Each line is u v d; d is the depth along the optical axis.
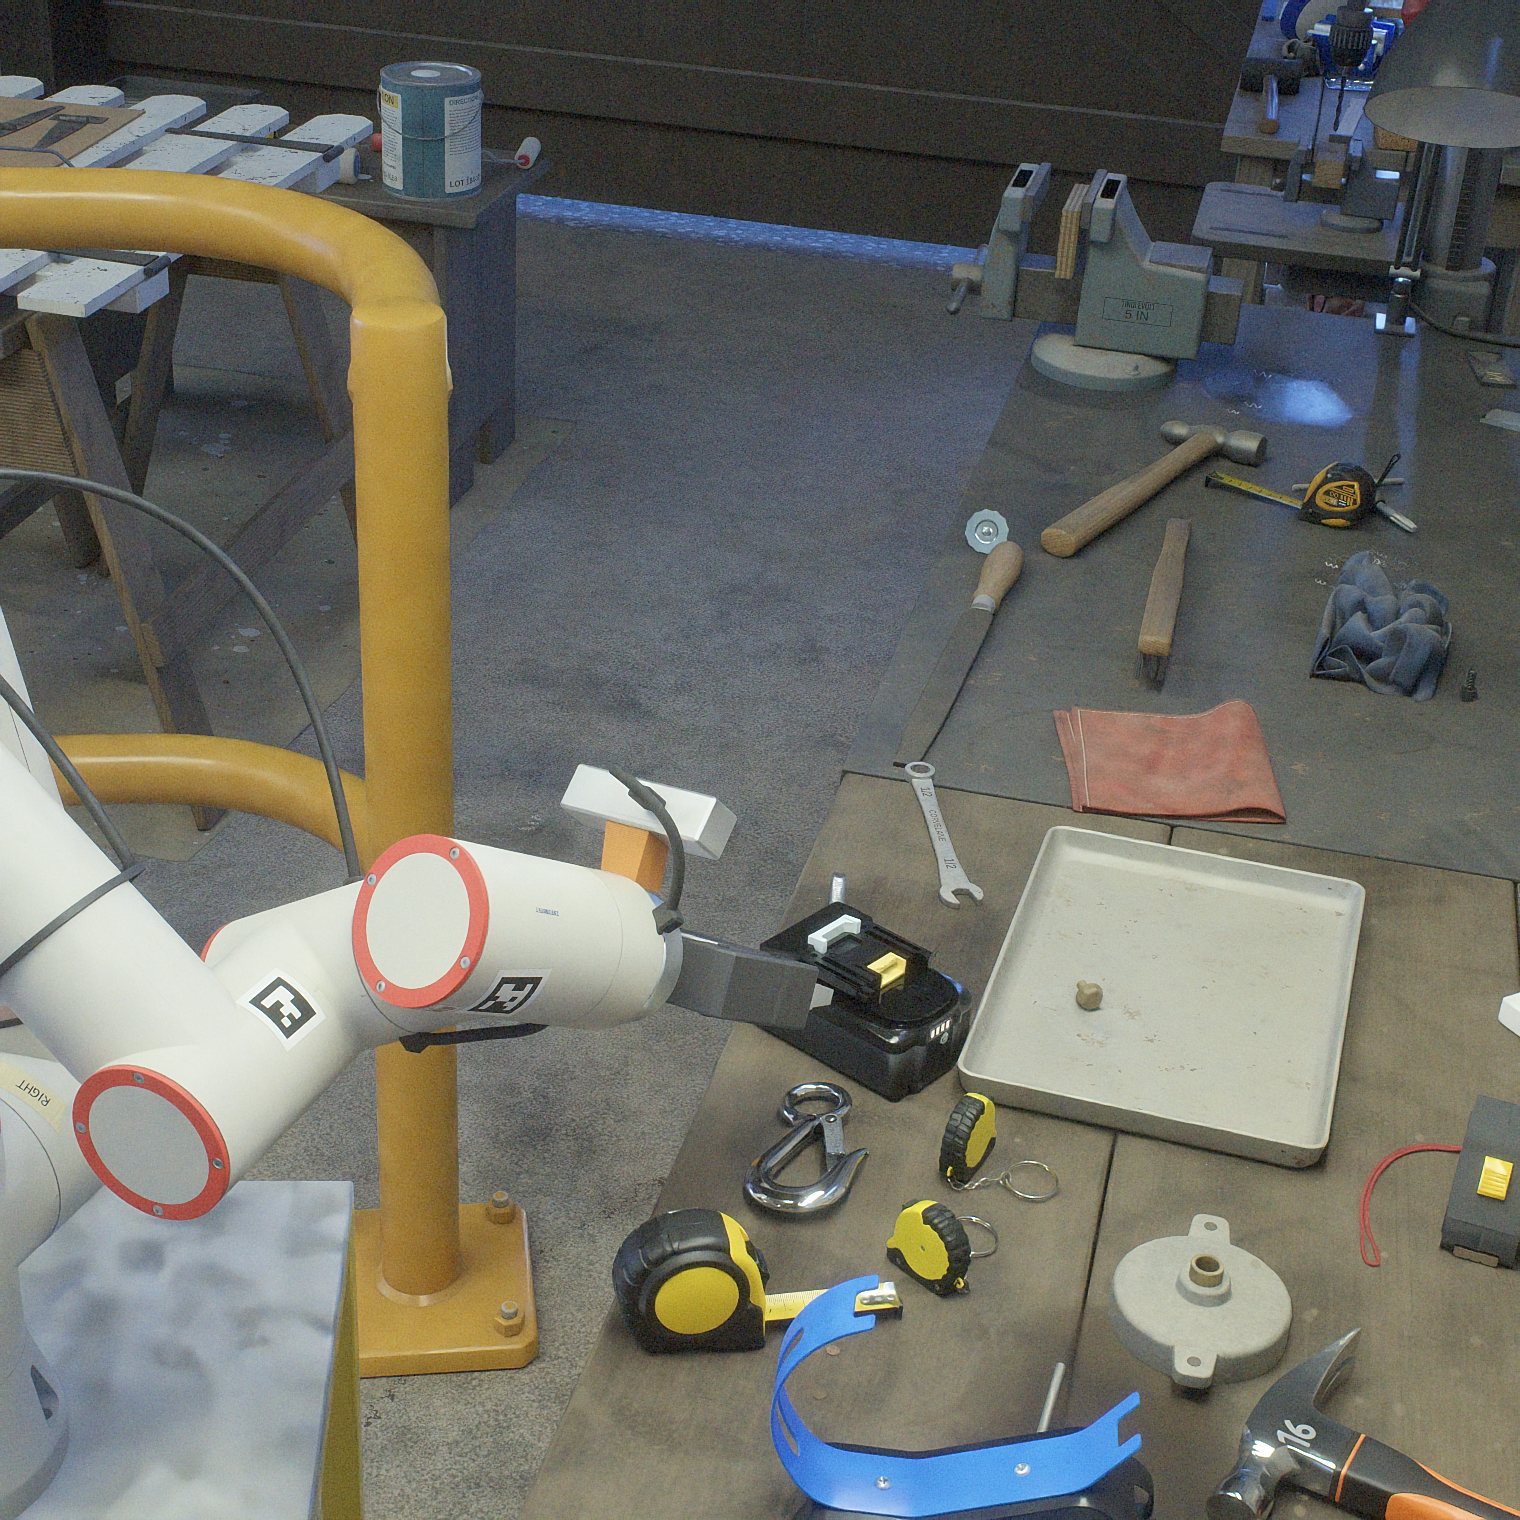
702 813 1.197
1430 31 2.010
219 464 4.489
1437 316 2.987
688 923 3.214
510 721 3.679
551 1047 2.955
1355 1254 1.302
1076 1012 1.480
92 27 5.961
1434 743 1.823
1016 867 1.634
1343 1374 1.207
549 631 3.955
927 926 1.564
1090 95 5.592
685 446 4.693
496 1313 2.467
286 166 3.496
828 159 5.803
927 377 5.106
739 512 4.425
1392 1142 1.390
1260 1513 1.106
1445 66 1.988
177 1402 1.360
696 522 4.375
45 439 3.101
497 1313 2.466
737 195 5.896
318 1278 1.455
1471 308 2.973
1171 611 1.901
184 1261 1.462
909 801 1.704
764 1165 1.319
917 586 4.185
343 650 3.853
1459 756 1.807
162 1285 1.443
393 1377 2.450
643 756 3.605
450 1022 1.145
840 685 3.842
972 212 5.780
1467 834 1.705
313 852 3.319
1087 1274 1.281
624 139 5.898
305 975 1.138
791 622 4.033
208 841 3.327
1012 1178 1.343
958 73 5.639
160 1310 1.424
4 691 1.112
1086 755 1.760
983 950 1.543
